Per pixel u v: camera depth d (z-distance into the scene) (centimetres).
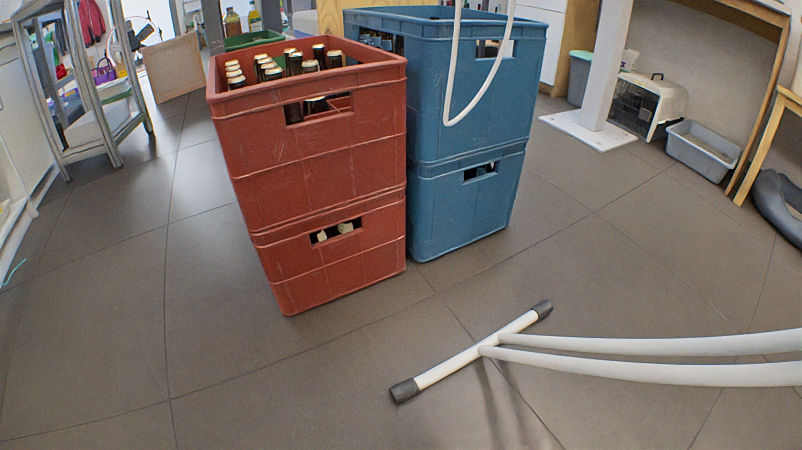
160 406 47.6
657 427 44.2
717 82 126.3
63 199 102.9
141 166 121.1
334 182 53.5
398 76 48.4
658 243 83.8
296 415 50.3
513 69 58.3
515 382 55.4
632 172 116.3
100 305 63.9
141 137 147.9
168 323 62.8
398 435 48.4
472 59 52.7
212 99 36.7
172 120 163.7
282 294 61.3
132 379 50.7
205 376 54.2
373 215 61.8
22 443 29.4
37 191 100.4
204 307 67.2
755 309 60.6
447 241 78.3
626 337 60.8
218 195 102.0
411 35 50.1
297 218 53.5
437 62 49.9
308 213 54.2
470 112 59.3
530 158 121.3
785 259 73.9
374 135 52.3
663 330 60.9
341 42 66.8
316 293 65.9
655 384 51.2
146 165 121.5
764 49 91.8
